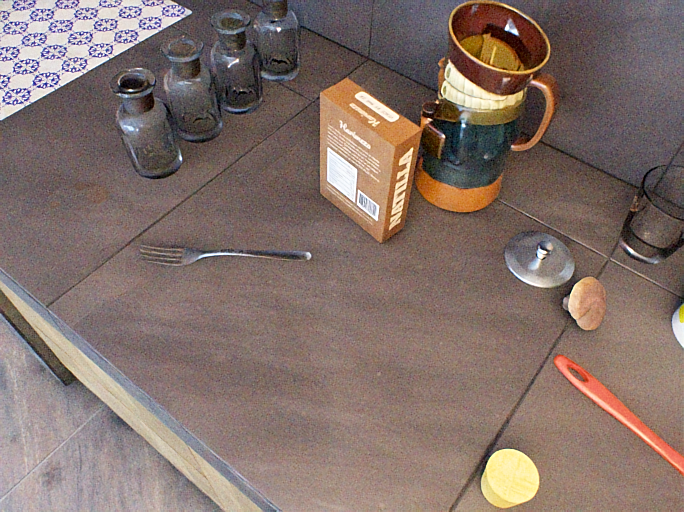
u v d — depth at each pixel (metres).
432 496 0.513
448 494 0.514
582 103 0.722
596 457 0.539
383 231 0.662
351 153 0.619
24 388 1.497
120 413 1.318
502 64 0.637
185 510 1.335
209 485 1.096
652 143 0.698
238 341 0.598
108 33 0.912
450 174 0.674
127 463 1.394
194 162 0.750
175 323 0.608
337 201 0.703
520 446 0.542
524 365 0.593
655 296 0.650
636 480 0.527
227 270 0.651
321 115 0.622
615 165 0.749
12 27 0.911
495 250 0.681
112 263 0.651
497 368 0.590
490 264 0.669
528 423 0.556
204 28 0.931
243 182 0.732
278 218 0.699
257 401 0.560
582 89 0.710
